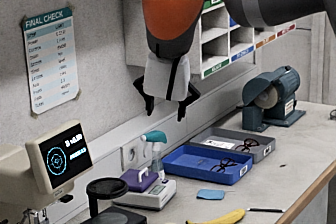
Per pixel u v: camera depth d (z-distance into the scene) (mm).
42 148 1476
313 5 1472
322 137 2713
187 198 2246
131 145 2324
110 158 2251
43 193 1500
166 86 1681
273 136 2721
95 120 2316
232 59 2483
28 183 1526
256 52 3309
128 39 2370
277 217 2133
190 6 1520
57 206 2052
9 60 1918
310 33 4429
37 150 1467
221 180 2331
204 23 2451
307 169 2447
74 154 1558
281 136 2721
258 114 2790
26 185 1530
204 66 2350
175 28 1546
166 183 2220
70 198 1681
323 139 2695
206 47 2482
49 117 2109
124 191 1964
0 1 1848
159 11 1516
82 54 2196
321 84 4383
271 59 4609
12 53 1923
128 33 2362
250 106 2746
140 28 2335
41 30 2003
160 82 1677
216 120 2865
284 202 2222
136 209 2178
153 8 1517
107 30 2288
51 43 2052
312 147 2624
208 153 2510
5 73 1913
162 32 1556
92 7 2198
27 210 1617
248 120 2760
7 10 1876
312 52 4345
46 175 1485
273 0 1428
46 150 1485
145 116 2517
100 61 2284
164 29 1549
